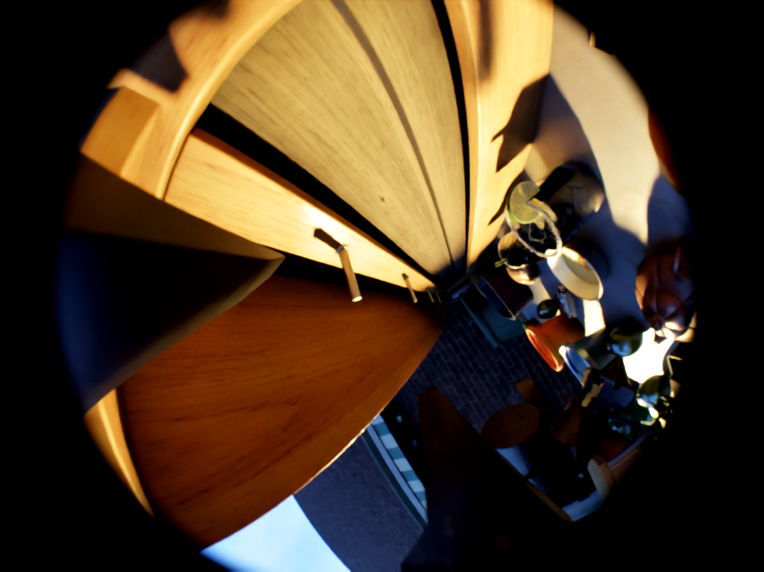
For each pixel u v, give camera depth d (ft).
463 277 2.795
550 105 0.345
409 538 3.568
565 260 0.741
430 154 0.561
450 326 4.888
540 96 0.336
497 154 0.521
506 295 1.711
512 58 0.217
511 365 3.898
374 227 0.765
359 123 0.374
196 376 0.255
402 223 0.848
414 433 4.746
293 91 0.252
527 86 0.295
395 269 0.992
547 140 0.467
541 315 1.245
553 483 0.212
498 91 0.296
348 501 5.194
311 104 0.290
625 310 0.471
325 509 5.616
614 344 0.461
